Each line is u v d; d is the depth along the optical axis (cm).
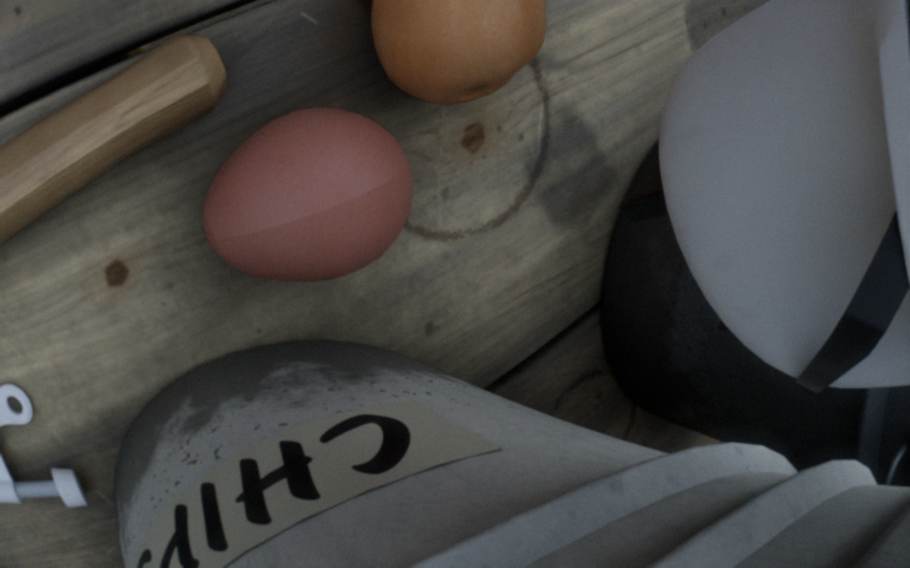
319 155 19.7
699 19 40.6
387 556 9.1
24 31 17.7
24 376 15.4
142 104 17.8
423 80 23.3
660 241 31.3
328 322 24.5
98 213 19.1
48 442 15.2
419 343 27.0
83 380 17.3
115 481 15.8
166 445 15.1
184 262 21.1
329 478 12.2
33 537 12.4
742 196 8.0
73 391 16.8
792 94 7.2
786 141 7.3
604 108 34.9
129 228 19.9
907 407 17.9
